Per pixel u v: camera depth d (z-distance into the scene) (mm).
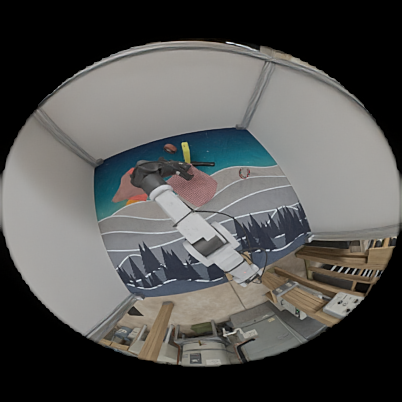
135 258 474
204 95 386
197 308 1031
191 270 473
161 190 250
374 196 119
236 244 244
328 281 738
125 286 419
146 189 257
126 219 523
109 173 587
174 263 480
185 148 482
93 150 488
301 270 1190
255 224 540
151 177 260
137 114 400
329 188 356
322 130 246
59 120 150
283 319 494
